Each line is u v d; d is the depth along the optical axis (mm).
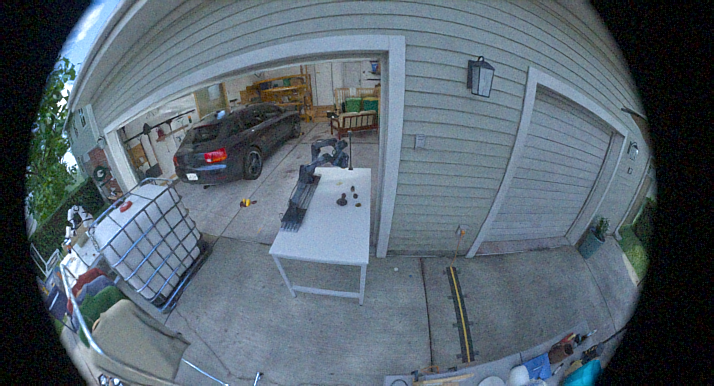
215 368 1110
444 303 1661
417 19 908
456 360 1141
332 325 1601
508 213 1924
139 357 403
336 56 1289
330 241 1483
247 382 1065
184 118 4175
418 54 1057
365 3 896
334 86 8178
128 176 2435
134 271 1136
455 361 1136
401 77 1152
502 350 1060
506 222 1999
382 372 1186
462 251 2104
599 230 1199
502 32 771
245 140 3502
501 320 1325
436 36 954
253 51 1135
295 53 1137
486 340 1209
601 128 866
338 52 1180
